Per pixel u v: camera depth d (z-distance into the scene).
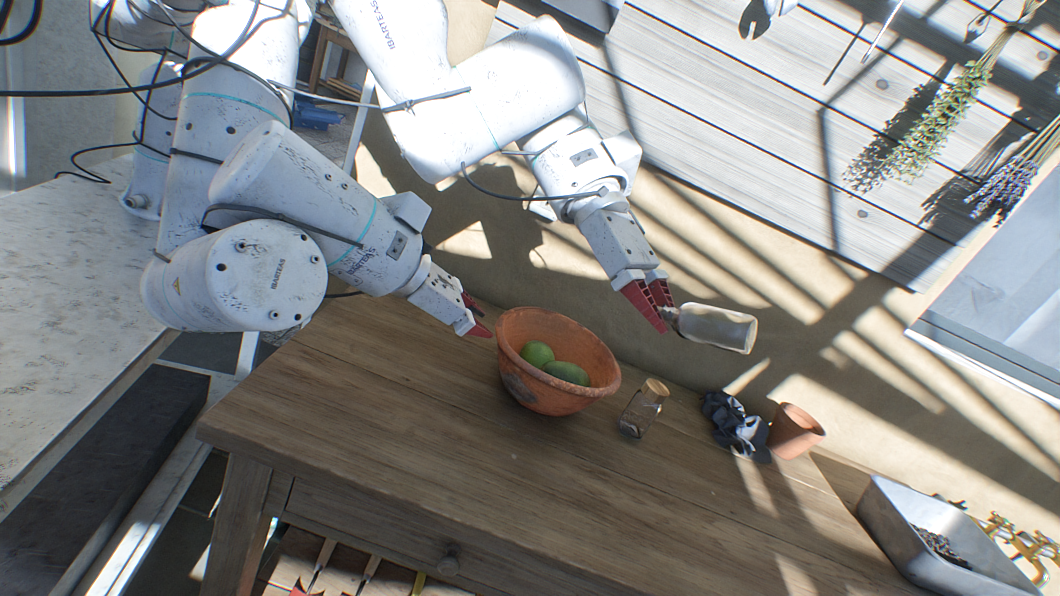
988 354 1.222
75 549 0.819
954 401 1.130
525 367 0.731
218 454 1.404
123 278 0.744
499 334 0.789
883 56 0.841
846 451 1.215
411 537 0.652
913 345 1.085
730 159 0.932
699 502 0.805
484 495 0.628
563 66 0.471
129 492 0.951
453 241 1.074
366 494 0.576
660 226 1.019
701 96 0.892
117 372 0.600
